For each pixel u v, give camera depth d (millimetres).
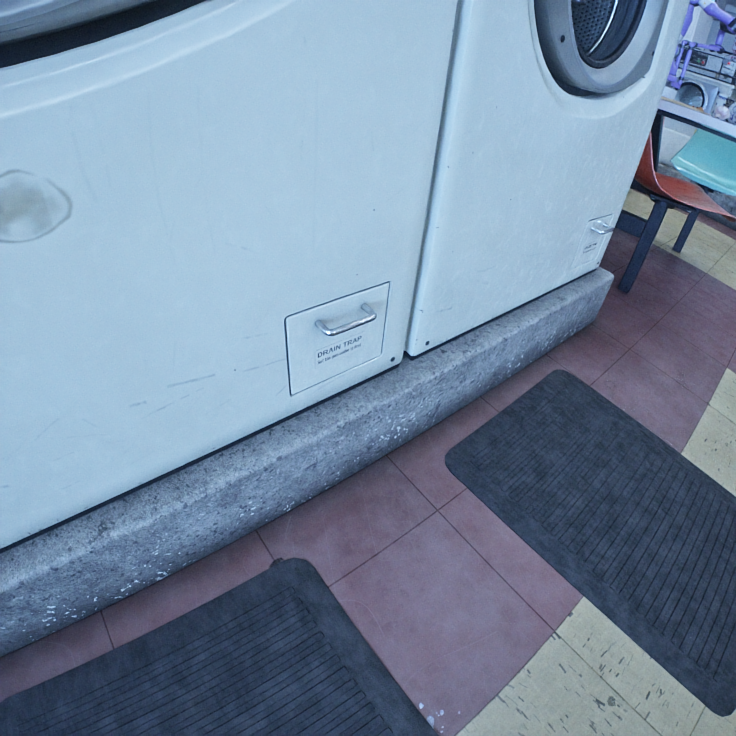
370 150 449
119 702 438
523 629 588
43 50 235
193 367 470
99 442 436
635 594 623
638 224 1355
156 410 468
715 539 704
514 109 551
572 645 564
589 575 655
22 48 224
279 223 434
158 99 285
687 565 661
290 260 473
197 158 337
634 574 653
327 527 711
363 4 333
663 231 2235
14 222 263
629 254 1835
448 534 718
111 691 448
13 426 350
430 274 661
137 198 323
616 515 753
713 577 638
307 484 704
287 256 467
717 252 2130
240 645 535
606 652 552
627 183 979
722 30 1229
